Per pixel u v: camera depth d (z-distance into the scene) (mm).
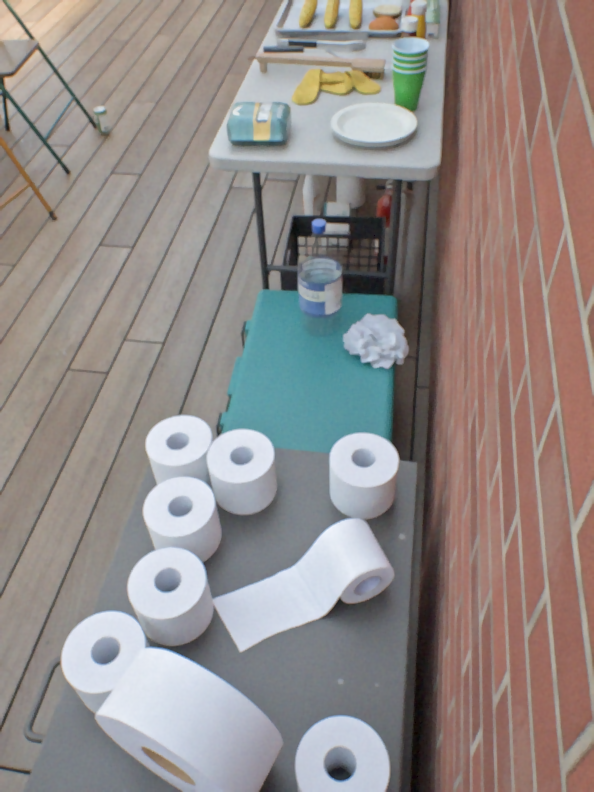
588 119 460
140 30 4480
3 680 1662
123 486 2036
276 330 1869
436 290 2372
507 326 724
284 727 1033
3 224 3002
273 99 2051
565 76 547
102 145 3452
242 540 1252
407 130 1832
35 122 3650
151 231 2926
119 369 2369
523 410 592
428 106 1984
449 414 1353
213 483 1267
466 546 895
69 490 2033
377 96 2040
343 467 1230
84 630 1043
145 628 1110
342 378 1738
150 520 1172
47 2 4908
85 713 1057
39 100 3830
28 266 2789
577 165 479
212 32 4411
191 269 2735
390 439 1612
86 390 2307
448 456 1288
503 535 632
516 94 822
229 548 1242
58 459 2113
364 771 900
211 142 3432
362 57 2230
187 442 1317
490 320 866
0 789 1502
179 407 2240
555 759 396
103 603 1179
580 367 422
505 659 569
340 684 1073
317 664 1095
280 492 1320
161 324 2519
